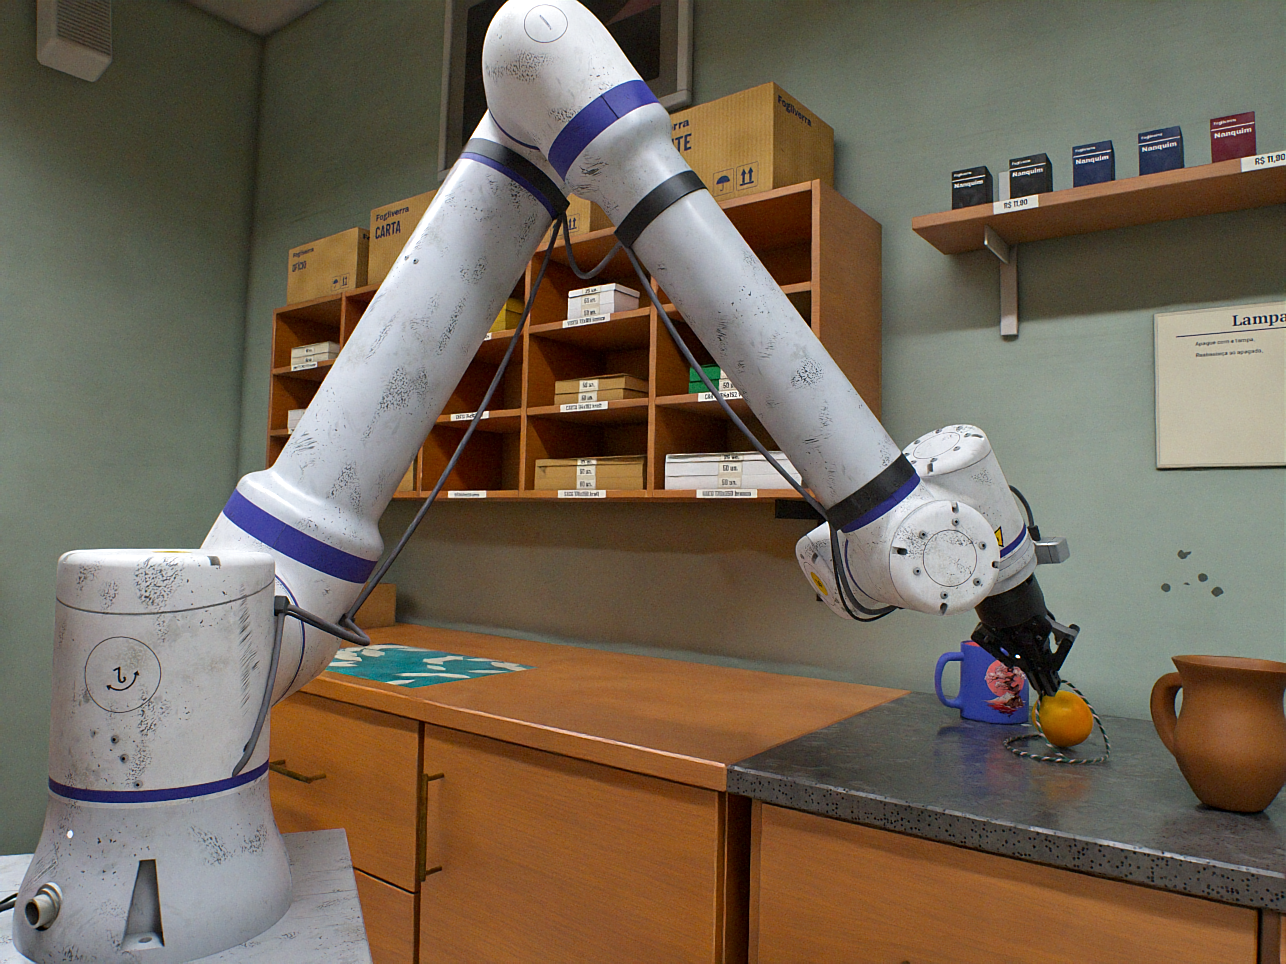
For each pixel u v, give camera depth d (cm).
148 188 252.3
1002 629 100.7
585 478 157.2
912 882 83.2
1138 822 77.2
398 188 232.4
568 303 162.3
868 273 145.1
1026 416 134.3
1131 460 125.2
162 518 254.5
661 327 149.2
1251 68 118.4
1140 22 127.2
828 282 132.7
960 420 140.4
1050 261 133.4
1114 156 122.4
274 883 67.4
